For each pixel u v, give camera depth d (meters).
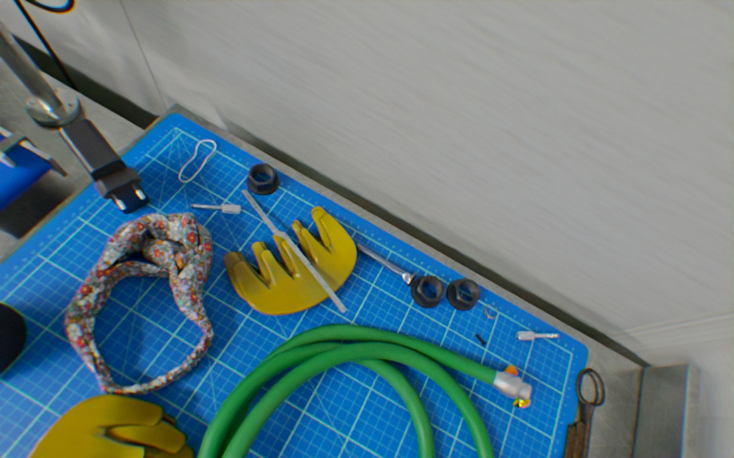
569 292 0.494
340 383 0.378
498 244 0.483
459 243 0.524
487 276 0.560
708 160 0.277
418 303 0.426
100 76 0.634
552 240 0.428
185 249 0.384
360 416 0.369
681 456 0.362
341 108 0.418
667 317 0.441
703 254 0.346
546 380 0.423
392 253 0.449
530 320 0.450
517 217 0.425
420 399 0.374
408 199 0.497
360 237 0.450
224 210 0.420
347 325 0.389
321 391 0.371
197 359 0.343
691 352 0.446
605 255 0.407
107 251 0.342
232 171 0.451
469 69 0.309
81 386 0.333
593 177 0.335
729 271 0.347
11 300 0.350
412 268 0.447
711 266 0.352
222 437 0.307
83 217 0.394
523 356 0.429
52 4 0.527
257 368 0.338
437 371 0.383
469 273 0.463
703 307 0.400
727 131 0.256
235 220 0.426
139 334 0.359
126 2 0.447
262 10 0.361
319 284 0.390
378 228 0.460
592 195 0.352
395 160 0.446
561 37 0.258
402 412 0.379
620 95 0.270
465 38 0.290
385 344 0.375
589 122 0.297
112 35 0.518
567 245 0.423
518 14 0.259
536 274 0.496
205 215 0.422
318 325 0.397
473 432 0.373
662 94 0.257
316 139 0.487
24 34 0.643
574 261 0.439
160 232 0.377
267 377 0.337
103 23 0.505
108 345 0.350
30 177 0.409
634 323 0.481
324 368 0.348
